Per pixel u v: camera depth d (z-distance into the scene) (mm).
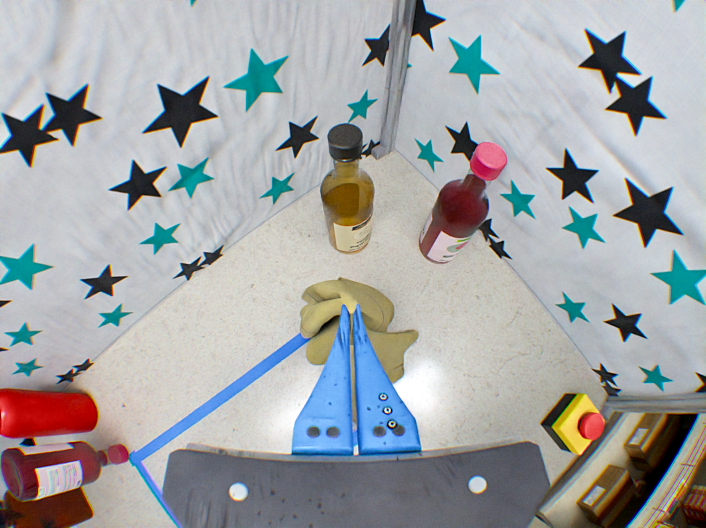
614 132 204
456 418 404
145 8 143
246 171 375
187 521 61
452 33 279
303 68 300
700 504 431
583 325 388
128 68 172
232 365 425
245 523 63
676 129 148
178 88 222
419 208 515
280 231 498
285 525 65
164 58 189
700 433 606
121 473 349
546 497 1020
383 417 102
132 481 347
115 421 381
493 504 69
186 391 408
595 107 206
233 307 455
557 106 241
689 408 226
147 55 176
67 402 321
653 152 179
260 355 432
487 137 350
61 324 298
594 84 193
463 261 484
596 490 885
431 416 405
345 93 377
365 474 81
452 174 459
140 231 315
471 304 461
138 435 377
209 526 61
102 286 322
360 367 125
